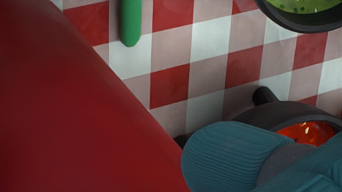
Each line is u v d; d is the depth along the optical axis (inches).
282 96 19.37
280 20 14.43
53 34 12.76
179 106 17.81
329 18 15.40
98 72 12.05
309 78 19.53
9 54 12.18
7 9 13.29
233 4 16.99
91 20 15.39
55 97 11.16
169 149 10.65
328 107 20.52
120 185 9.64
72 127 10.61
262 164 4.55
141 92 17.03
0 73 11.90
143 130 10.81
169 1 16.09
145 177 9.77
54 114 10.87
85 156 10.13
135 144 10.38
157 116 17.64
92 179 9.79
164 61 16.89
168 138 11.13
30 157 10.48
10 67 11.92
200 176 4.79
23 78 11.64
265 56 18.33
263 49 18.18
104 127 10.60
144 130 10.83
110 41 15.90
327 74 19.79
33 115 10.98
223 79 18.05
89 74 11.84
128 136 10.51
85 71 11.88
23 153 10.59
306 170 2.78
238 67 18.08
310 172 2.75
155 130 11.05
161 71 17.00
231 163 4.62
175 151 10.73
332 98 20.41
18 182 10.39
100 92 11.41
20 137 10.81
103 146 10.25
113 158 10.05
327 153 2.79
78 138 10.42
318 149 2.92
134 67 16.57
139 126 10.88
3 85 11.68
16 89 11.50
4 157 10.82
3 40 12.50
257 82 18.66
